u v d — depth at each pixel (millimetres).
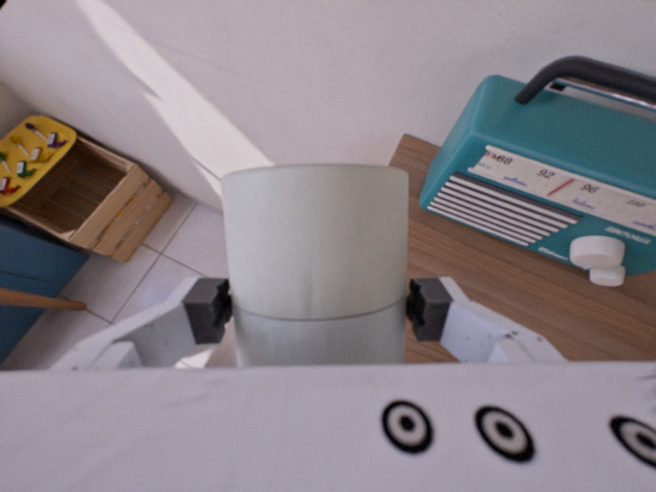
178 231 1294
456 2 245
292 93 428
